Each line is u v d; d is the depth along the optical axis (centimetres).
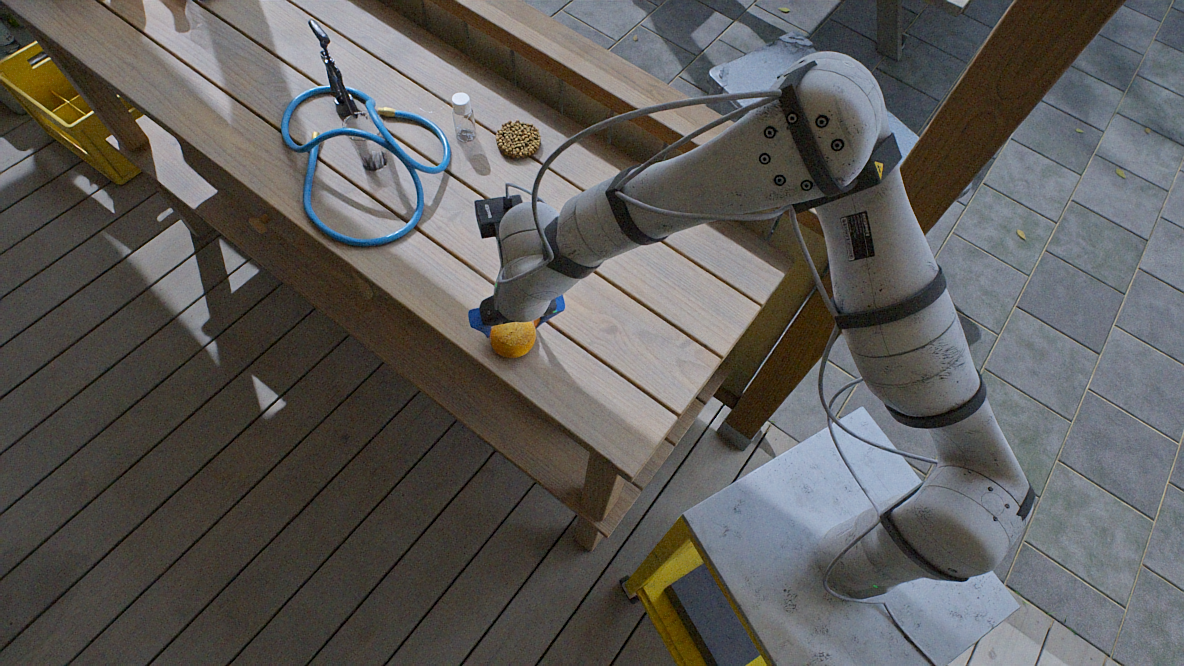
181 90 126.4
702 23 277.6
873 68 272.4
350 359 196.0
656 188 54.9
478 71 134.3
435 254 113.1
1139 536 187.5
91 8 135.0
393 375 194.6
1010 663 169.5
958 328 54.8
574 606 168.7
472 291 110.2
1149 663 171.8
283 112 125.7
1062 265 230.9
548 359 105.4
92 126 200.6
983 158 84.2
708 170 51.0
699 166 51.3
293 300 203.8
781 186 48.7
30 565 164.4
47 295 198.8
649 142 127.0
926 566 66.8
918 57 276.9
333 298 159.8
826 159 46.1
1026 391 206.7
